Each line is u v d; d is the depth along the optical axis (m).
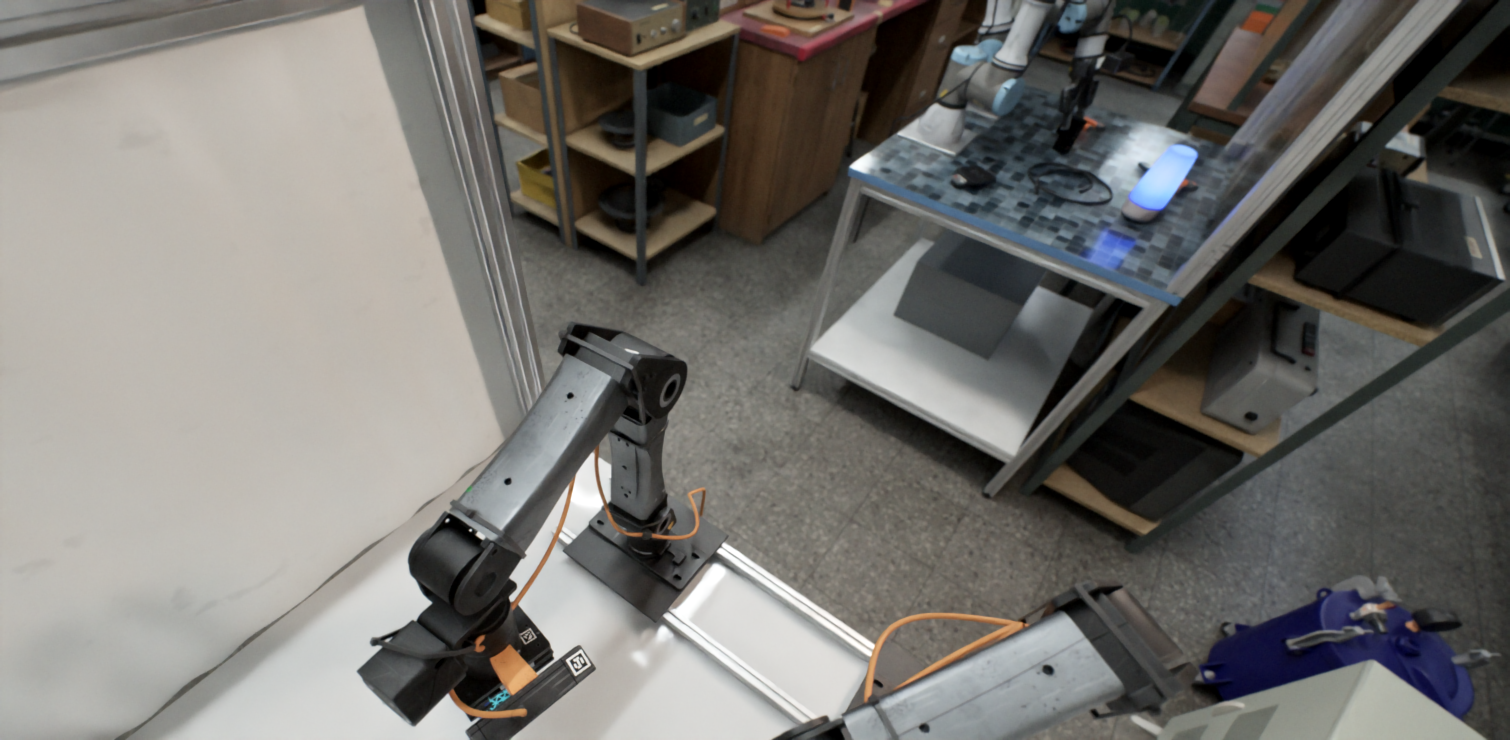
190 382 0.555
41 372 0.459
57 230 0.427
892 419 2.157
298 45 0.483
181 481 0.593
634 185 2.584
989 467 2.046
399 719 0.734
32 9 0.337
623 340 0.545
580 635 0.815
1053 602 0.382
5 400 0.451
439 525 0.446
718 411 2.124
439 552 0.437
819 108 2.486
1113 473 1.807
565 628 0.820
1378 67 0.909
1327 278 1.194
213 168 0.481
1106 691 0.349
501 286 0.754
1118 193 1.530
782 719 0.764
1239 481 1.521
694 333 2.380
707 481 1.928
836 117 2.668
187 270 0.503
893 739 0.372
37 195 0.410
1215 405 1.481
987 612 1.706
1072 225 1.411
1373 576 1.871
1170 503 1.729
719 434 2.057
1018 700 0.365
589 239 2.742
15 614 0.540
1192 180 1.606
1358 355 2.583
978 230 1.432
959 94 1.537
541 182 2.638
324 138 0.536
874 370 1.975
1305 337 1.440
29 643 0.562
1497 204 3.626
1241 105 1.977
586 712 0.754
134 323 0.495
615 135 2.187
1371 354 2.594
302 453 0.697
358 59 0.522
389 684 0.436
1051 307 2.264
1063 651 0.366
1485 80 0.973
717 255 2.731
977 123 1.747
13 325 0.432
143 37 0.379
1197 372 1.628
